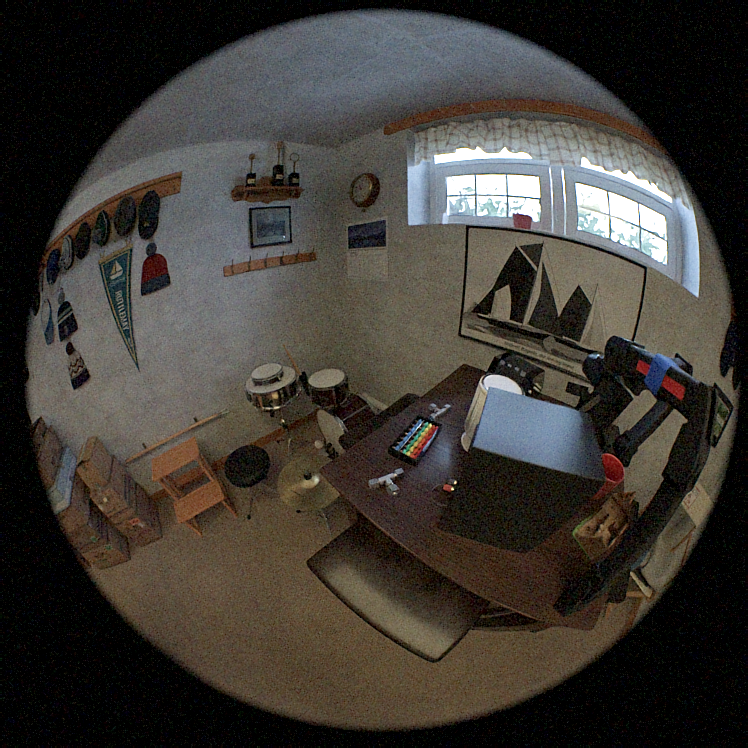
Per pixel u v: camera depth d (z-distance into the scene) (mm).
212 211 842
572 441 240
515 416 303
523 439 261
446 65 228
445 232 1003
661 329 383
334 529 1105
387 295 1449
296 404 1834
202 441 1249
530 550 299
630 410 584
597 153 274
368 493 478
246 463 1014
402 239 1197
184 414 1108
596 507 323
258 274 1250
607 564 114
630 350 210
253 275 1227
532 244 727
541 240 690
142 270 641
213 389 1249
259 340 1420
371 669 332
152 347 845
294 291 1494
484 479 272
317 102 528
